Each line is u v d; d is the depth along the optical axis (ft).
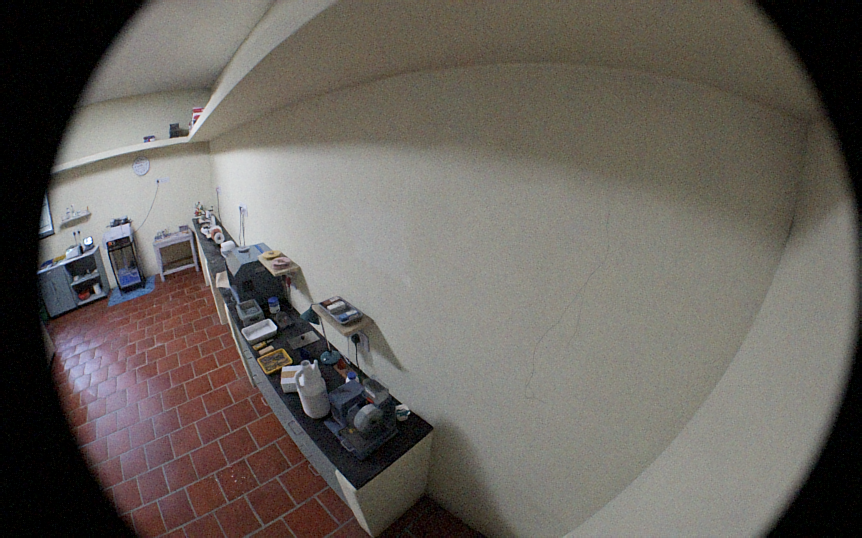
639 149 1.463
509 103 1.904
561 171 1.837
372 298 3.689
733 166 1.097
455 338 2.924
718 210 1.238
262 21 4.423
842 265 0.420
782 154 0.839
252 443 4.932
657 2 0.556
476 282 2.566
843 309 0.382
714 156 1.163
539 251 2.114
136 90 6.041
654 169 1.441
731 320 1.301
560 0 0.786
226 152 8.047
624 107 1.429
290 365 4.327
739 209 1.142
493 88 1.936
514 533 3.382
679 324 1.557
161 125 8.448
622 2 0.653
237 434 5.000
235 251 5.721
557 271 2.064
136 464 2.960
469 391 3.020
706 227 1.317
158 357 6.133
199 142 10.629
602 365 1.999
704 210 1.300
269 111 4.422
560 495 2.589
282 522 3.507
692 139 1.223
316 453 3.625
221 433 4.850
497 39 1.357
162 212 10.177
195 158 10.792
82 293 6.489
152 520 2.120
